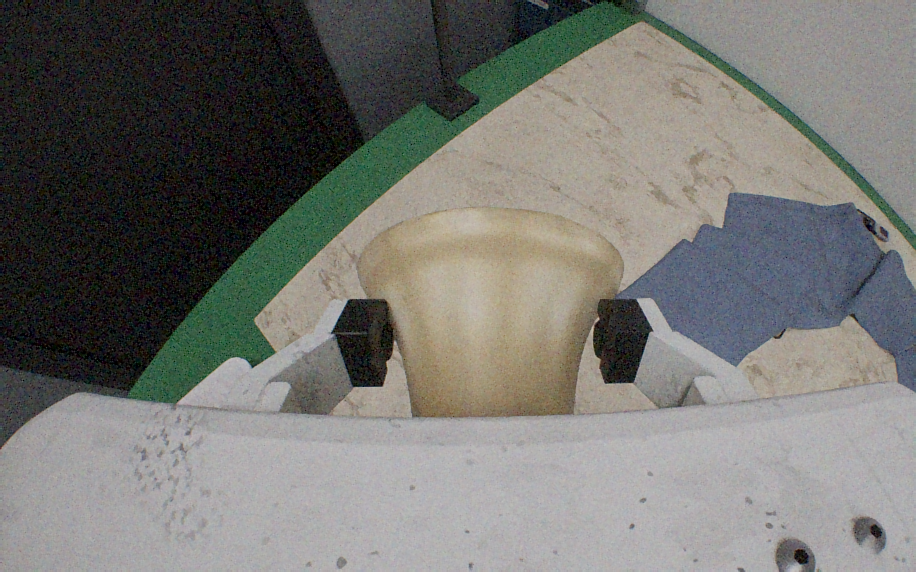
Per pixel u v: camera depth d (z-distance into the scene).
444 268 0.085
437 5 0.350
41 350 0.387
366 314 0.087
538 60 0.561
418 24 0.771
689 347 0.085
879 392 0.063
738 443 0.053
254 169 0.698
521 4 0.883
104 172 0.390
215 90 0.495
